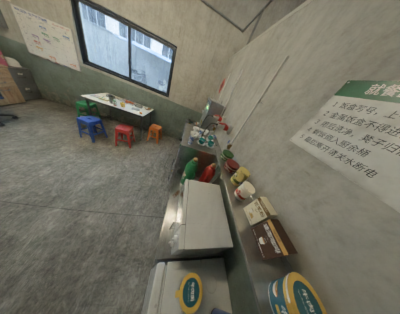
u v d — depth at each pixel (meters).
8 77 1.666
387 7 0.290
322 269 0.296
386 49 0.280
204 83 2.465
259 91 0.854
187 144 1.052
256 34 1.989
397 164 0.229
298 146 0.463
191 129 1.420
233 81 1.535
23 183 1.099
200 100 2.702
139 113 2.202
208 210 0.700
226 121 1.378
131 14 1.695
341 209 0.297
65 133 1.843
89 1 1.565
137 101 2.584
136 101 2.581
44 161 1.360
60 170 1.363
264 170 0.605
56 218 1.016
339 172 0.321
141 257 1.062
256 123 0.786
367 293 0.217
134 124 2.955
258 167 0.654
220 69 2.315
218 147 1.305
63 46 1.828
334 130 0.358
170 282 0.532
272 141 0.605
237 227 0.439
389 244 0.212
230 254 0.672
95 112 2.436
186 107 2.784
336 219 0.301
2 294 0.614
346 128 0.330
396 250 0.202
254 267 0.344
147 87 2.444
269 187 0.545
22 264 0.737
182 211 0.627
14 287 0.653
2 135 1.363
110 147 2.024
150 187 1.720
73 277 0.801
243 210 0.526
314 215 0.351
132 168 1.861
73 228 1.016
